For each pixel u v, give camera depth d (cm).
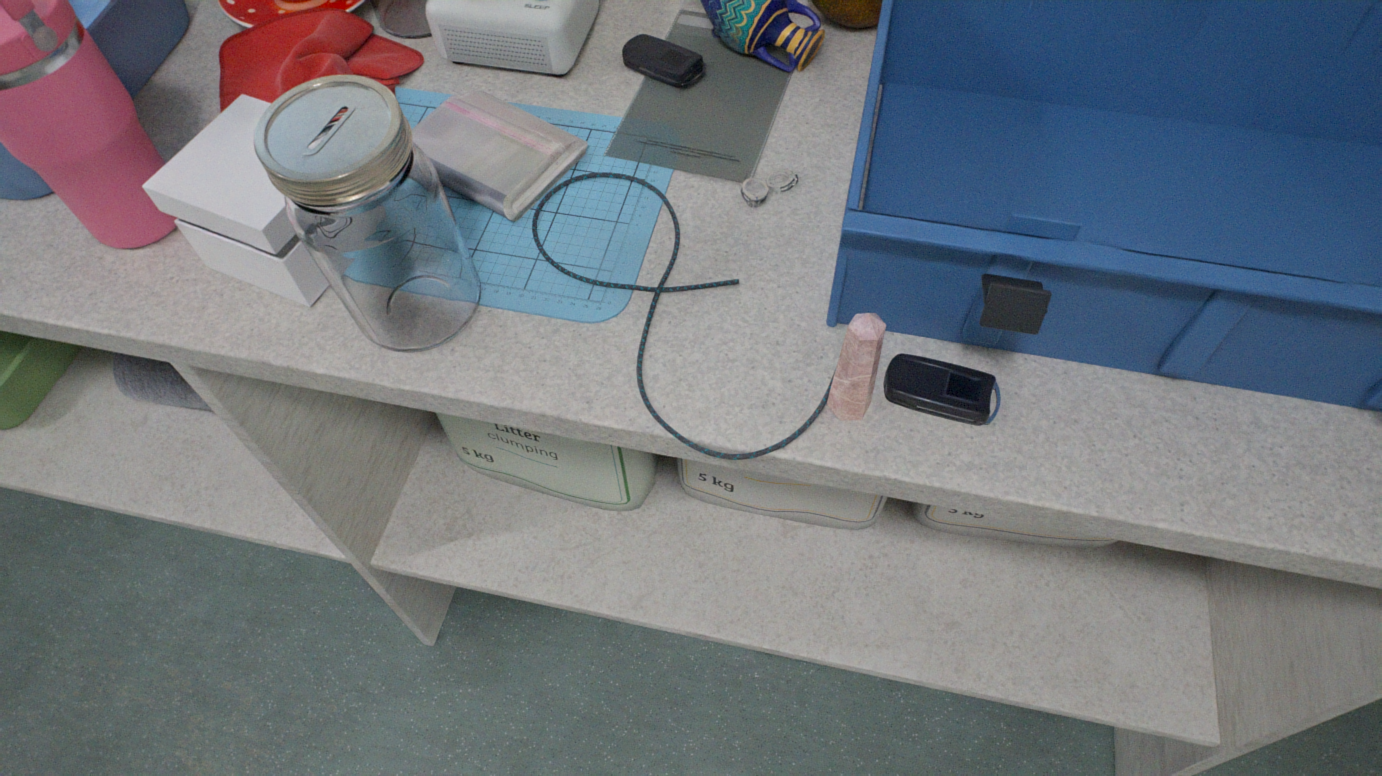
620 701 134.2
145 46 79.4
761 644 106.5
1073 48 72.5
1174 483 57.1
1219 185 70.9
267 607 143.2
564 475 109.2
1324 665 83.3
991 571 110.9
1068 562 111.4
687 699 134.2
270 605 143.4
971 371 60.3
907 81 78.0
